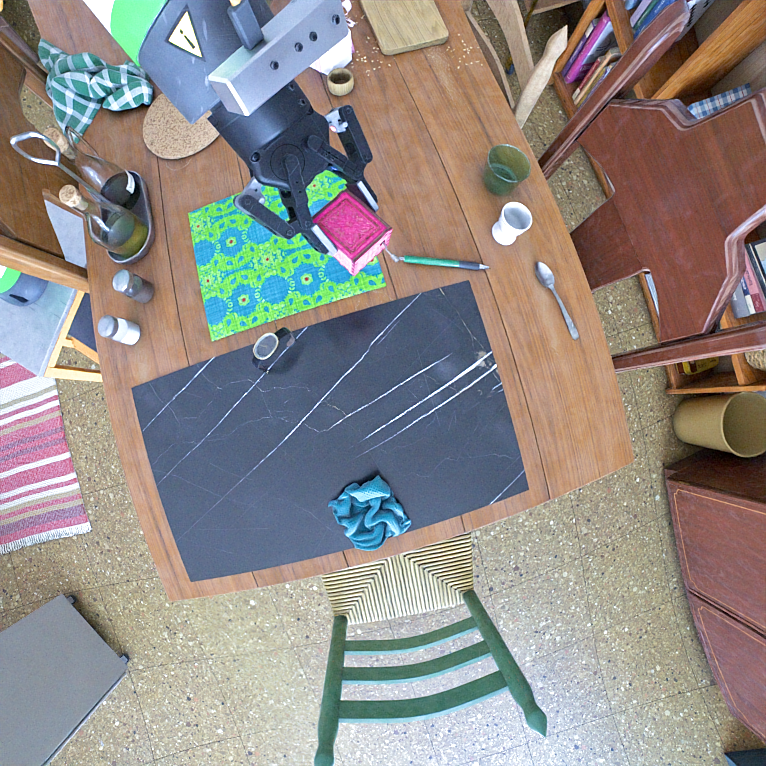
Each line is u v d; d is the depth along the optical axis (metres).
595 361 0.562
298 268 0.563
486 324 0.563
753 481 0.956
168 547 0.546
